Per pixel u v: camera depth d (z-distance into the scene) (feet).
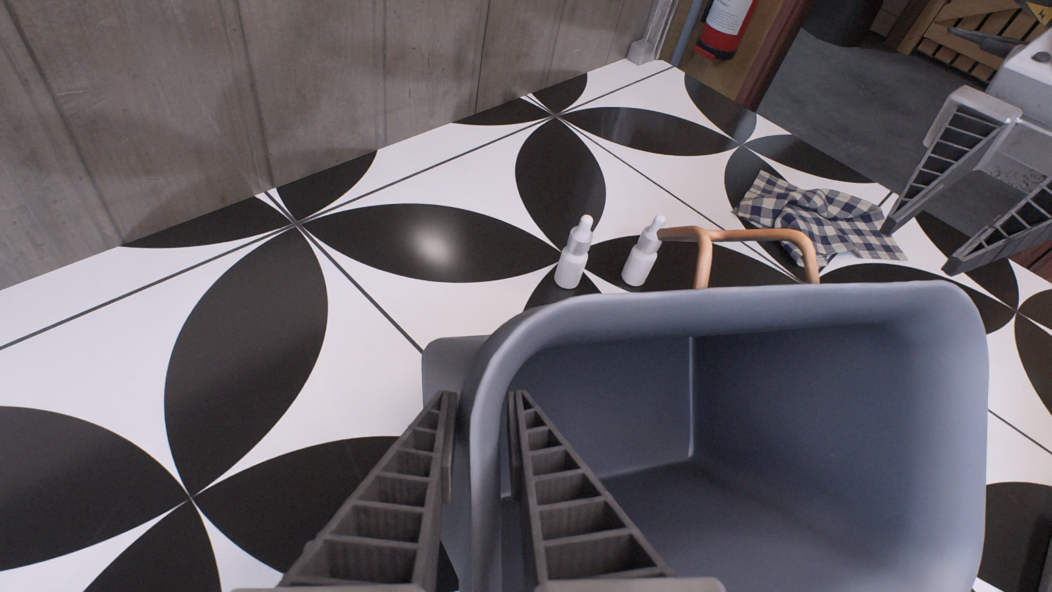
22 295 1.437
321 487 1.255
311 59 1.657
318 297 1.595
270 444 1.298
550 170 2.186
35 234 1.411
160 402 1.317
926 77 11.767
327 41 1.657
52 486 1.161
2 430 1.216
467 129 2.271
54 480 1.169
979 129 0.840
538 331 0.439
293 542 1.172
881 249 2.217
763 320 0.578
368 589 0.258
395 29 1.803
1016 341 2.001
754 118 2.763
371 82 1.867
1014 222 0.752
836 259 2.131
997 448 1.664
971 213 8.436
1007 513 1.522
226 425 1.309
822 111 9.827
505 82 2.368
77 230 1.480
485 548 0.425
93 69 1.279
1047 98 0.800
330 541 0.307
